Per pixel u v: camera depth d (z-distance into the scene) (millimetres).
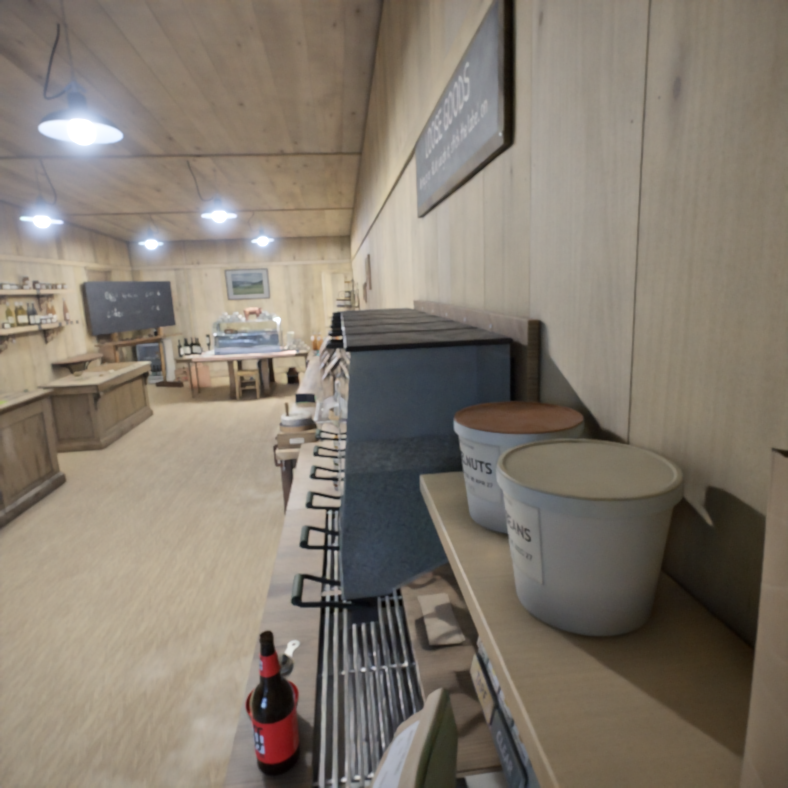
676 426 521
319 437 2040
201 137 4610
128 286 9227
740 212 423
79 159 5023
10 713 2313
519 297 950
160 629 2840
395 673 1441
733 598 459
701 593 500
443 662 1312
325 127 4502
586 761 340
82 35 2905
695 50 463
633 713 375
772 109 387
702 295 473
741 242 424
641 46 540
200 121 4237
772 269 396
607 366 649
